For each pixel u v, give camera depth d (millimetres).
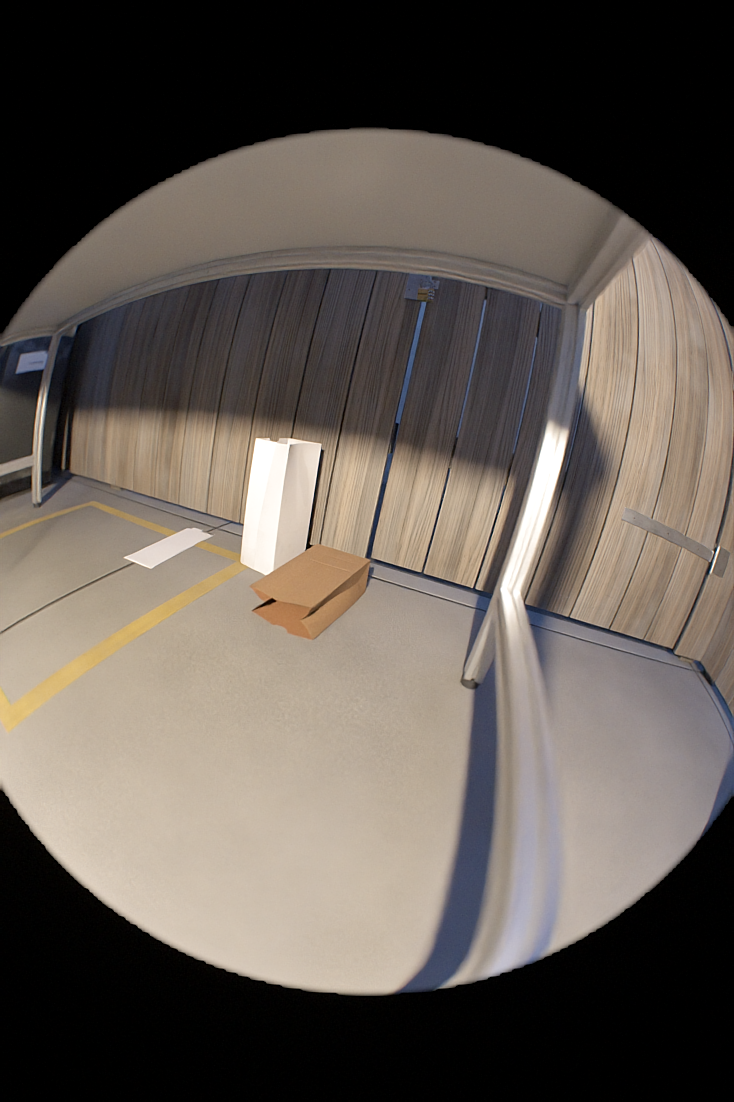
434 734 539
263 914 212
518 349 765
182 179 140
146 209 198
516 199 205
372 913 240
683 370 603
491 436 861
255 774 401
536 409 804
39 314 444
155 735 402
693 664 884
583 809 389
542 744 260
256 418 1016
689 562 771
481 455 884
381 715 562
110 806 265
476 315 763
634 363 666
